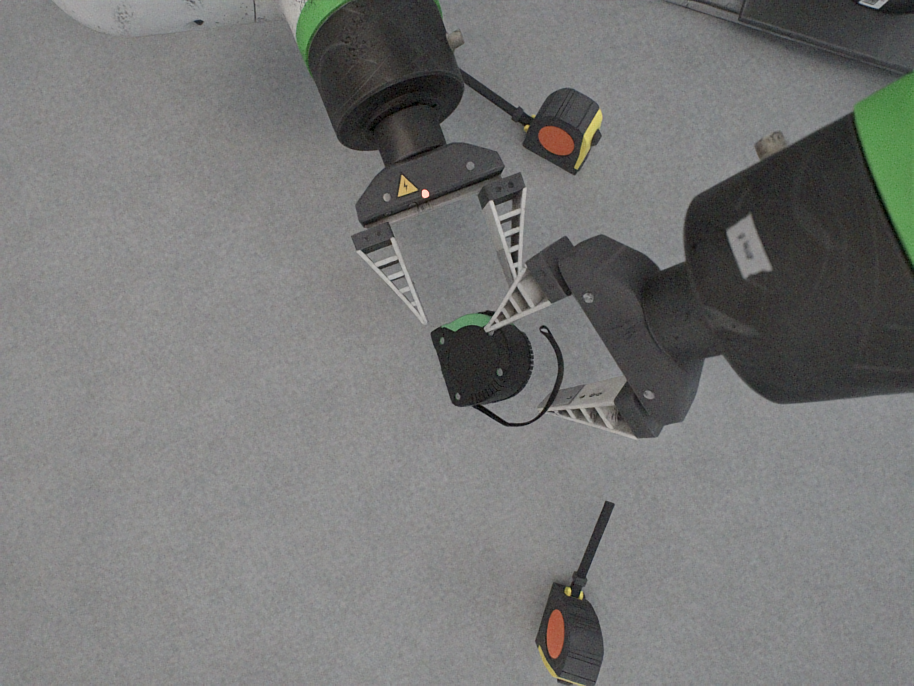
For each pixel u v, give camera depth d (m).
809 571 0.391
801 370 0.130
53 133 0.403
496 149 0.405
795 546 0.392
